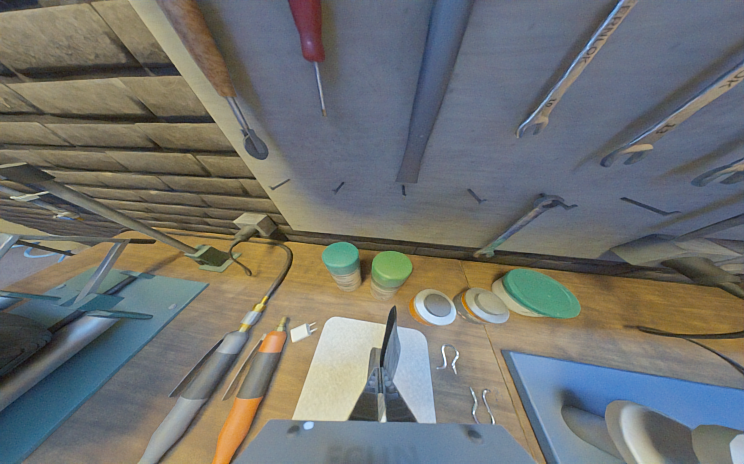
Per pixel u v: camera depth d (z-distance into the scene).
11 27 0.172
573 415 0.202
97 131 0.272
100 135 0.279
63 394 0.241
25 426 0.217
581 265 0.405
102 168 0.355
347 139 0.206
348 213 0.338
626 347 0.290
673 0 0.101
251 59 0.154
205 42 0.130
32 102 0.246
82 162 0.348
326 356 0.280
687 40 0.112
